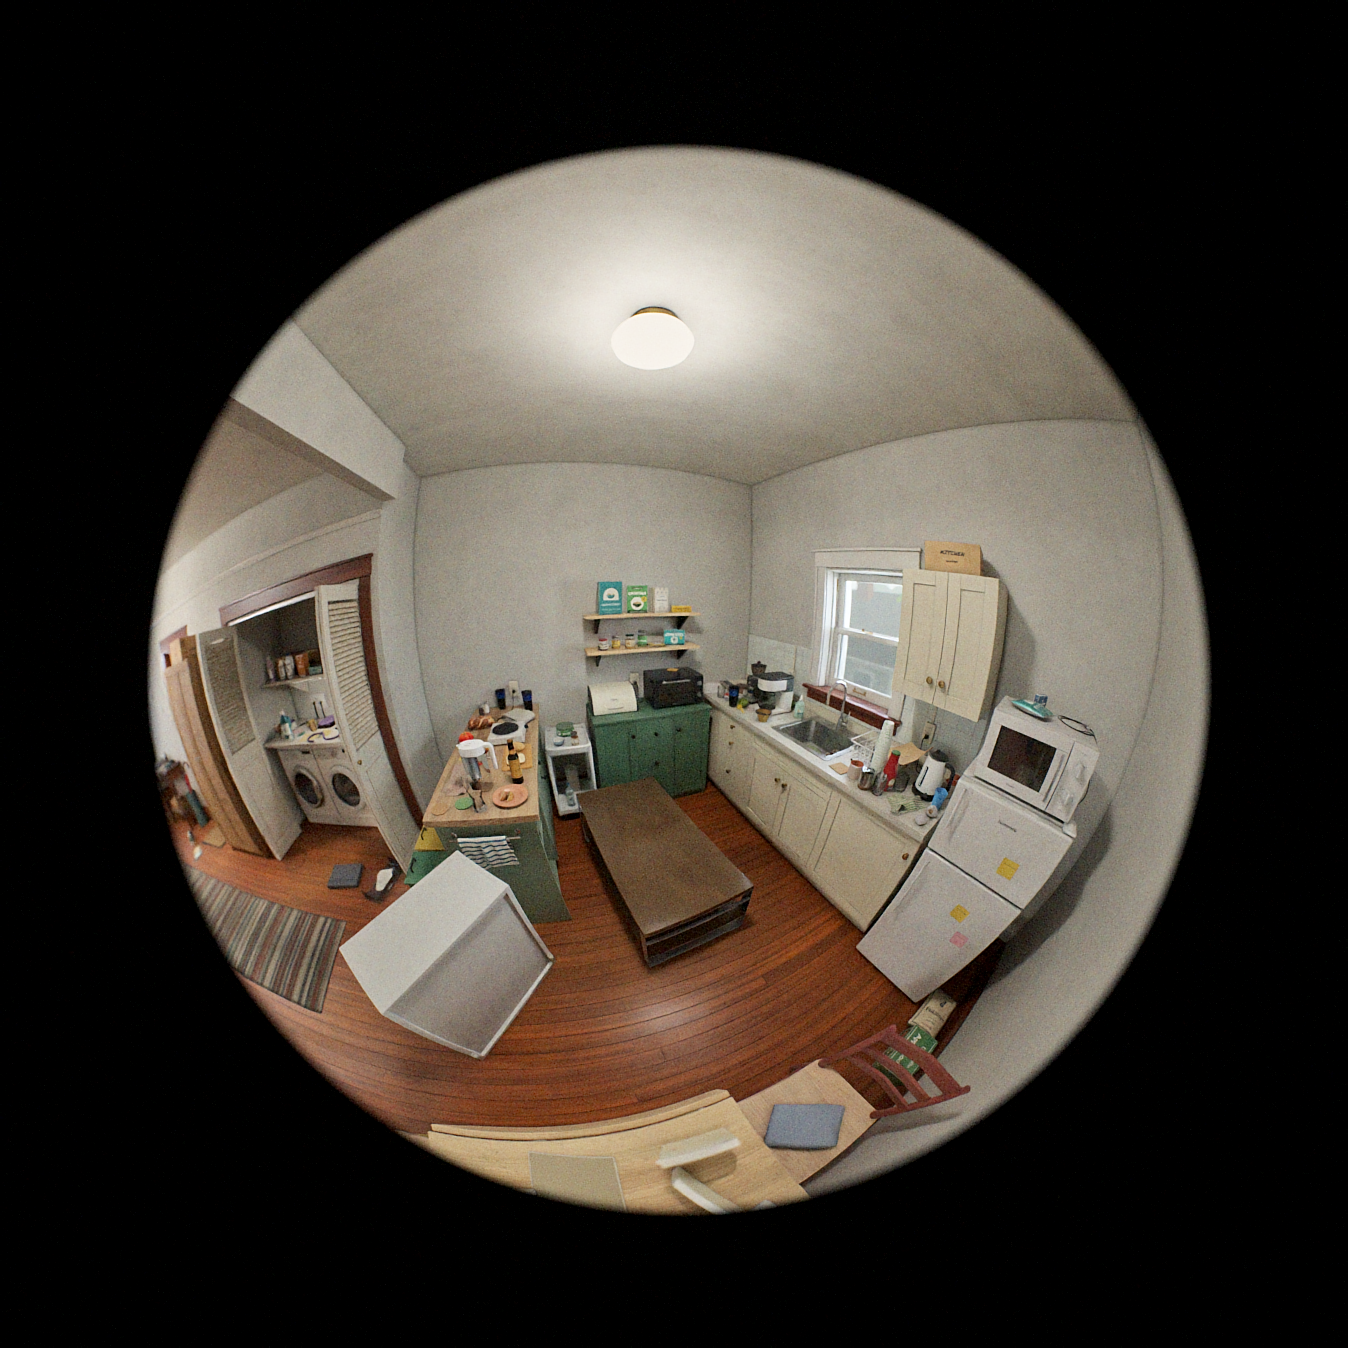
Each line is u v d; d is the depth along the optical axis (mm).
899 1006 636
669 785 2615
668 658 2783
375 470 782
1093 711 434
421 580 1756
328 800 1323
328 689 902
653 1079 500
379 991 251
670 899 1224
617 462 2110
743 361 833
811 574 2175
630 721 2307
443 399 755
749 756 2223
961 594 887
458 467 1569
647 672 2611
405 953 432
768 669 2817
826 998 838
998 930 416
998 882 498
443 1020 374
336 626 955
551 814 2110
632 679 2658
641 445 1812
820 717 2200
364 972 274
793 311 469
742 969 1113
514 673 2281
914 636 1156
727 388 1073
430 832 1300
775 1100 260
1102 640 377
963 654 919
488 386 801
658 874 1383
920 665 1141
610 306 489
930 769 1113
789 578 2412
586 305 465
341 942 540
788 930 1335
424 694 1969
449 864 891
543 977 964
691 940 1211
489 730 1858
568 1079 438
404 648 1630
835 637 2165
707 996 962
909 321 313
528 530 2031
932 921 713
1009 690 892
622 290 415
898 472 1257
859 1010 707
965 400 549
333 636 923
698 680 2562
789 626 2499
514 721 1984
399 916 554
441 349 436
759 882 1747
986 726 1023
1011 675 878
